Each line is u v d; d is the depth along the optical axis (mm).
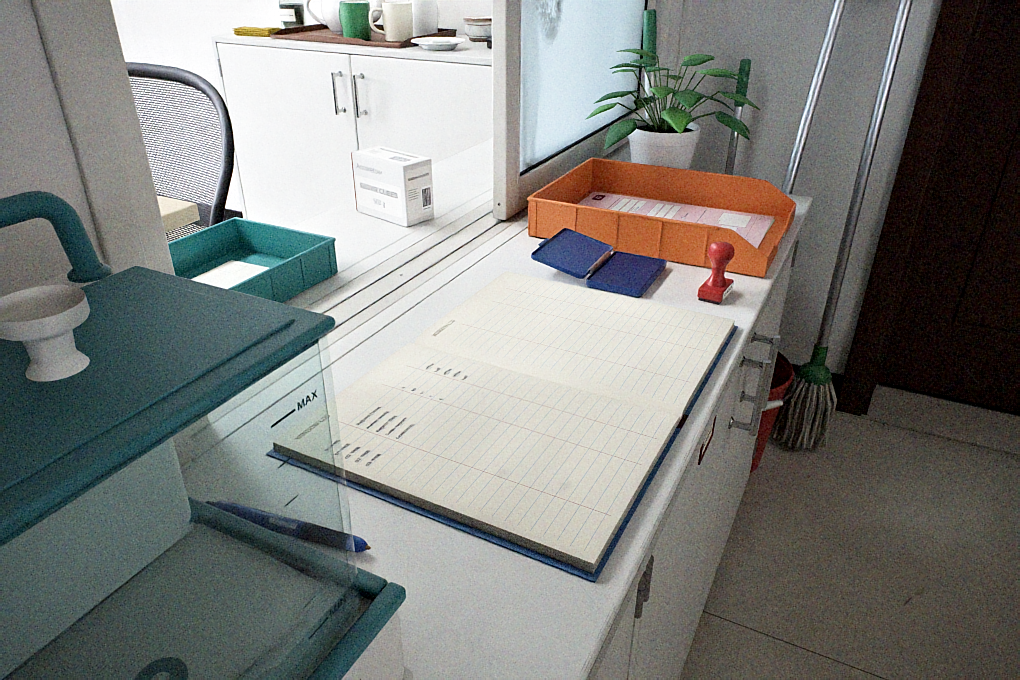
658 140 1208
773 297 1134
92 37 493
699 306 883
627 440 625
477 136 1880
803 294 1837
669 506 582
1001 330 1832
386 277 956
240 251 1017
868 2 1522
